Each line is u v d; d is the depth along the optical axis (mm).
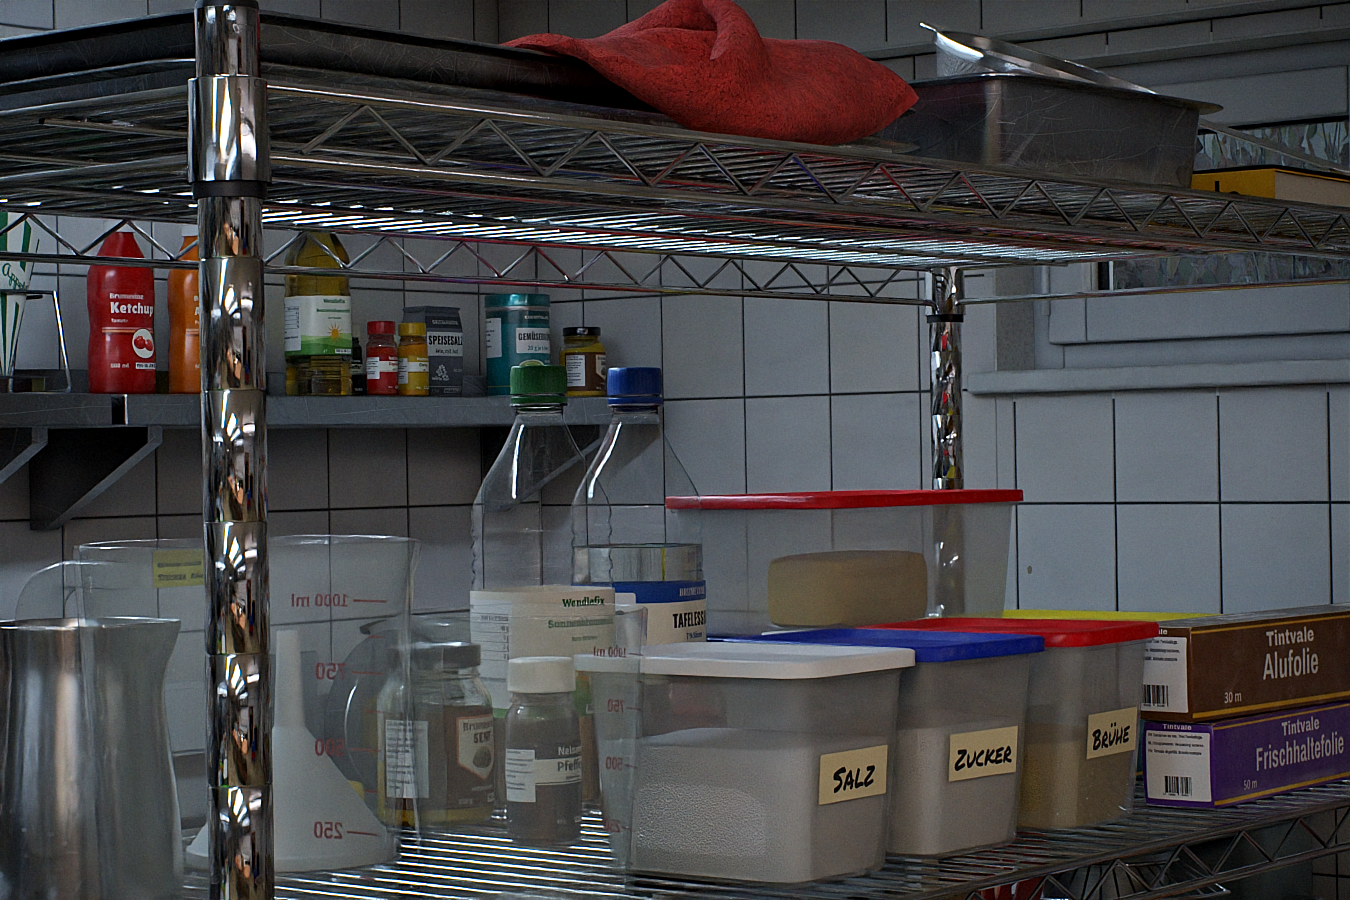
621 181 1544
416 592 4349
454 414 4015
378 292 4299
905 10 4014
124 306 3652
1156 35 3854
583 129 1257
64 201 1605
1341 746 1881
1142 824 1690
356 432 4260
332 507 4219
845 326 4184
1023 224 1520
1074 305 4024
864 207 1413
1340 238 2070
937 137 1673
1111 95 1729
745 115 1372
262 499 1107
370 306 4285
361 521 4264
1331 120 3813
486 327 4266
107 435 3698
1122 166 1752
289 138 1288
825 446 4208
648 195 1288
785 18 4147
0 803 1442
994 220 1500
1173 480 3844
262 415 1108
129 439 3671
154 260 1694
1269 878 3546
